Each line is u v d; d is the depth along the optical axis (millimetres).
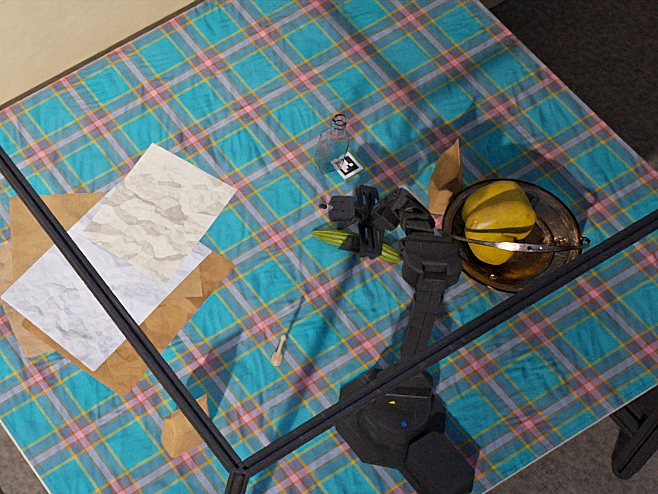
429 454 3097
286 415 3201
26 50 3571
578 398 3209
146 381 3244
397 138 3522
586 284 3335
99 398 3227
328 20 3686
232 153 3513
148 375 3250
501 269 3280
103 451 3170
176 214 3435
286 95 3586
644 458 3956
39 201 2331
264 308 3321
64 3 3515
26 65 3617
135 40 3671
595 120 3533
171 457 3161
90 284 2262
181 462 3155
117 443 3178
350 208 3221
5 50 3524
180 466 3151
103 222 3426
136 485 3133
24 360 3272
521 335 3280
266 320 3307
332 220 3233
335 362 3257
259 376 3244
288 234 3408
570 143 3505
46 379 3250
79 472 3149
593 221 3408
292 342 3281
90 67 3636
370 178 3473
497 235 3218
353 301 3325
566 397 3211
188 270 3363
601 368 3241
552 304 3313
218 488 3127
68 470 3152
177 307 3324
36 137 3544
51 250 3395
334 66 3622
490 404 3206
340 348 3272
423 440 3111
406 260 2877
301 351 3271
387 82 3597
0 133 3552
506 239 3233
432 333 3285
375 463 3140
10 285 3359
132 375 3249
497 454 3153
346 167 3488
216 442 2138
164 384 2195
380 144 3516
